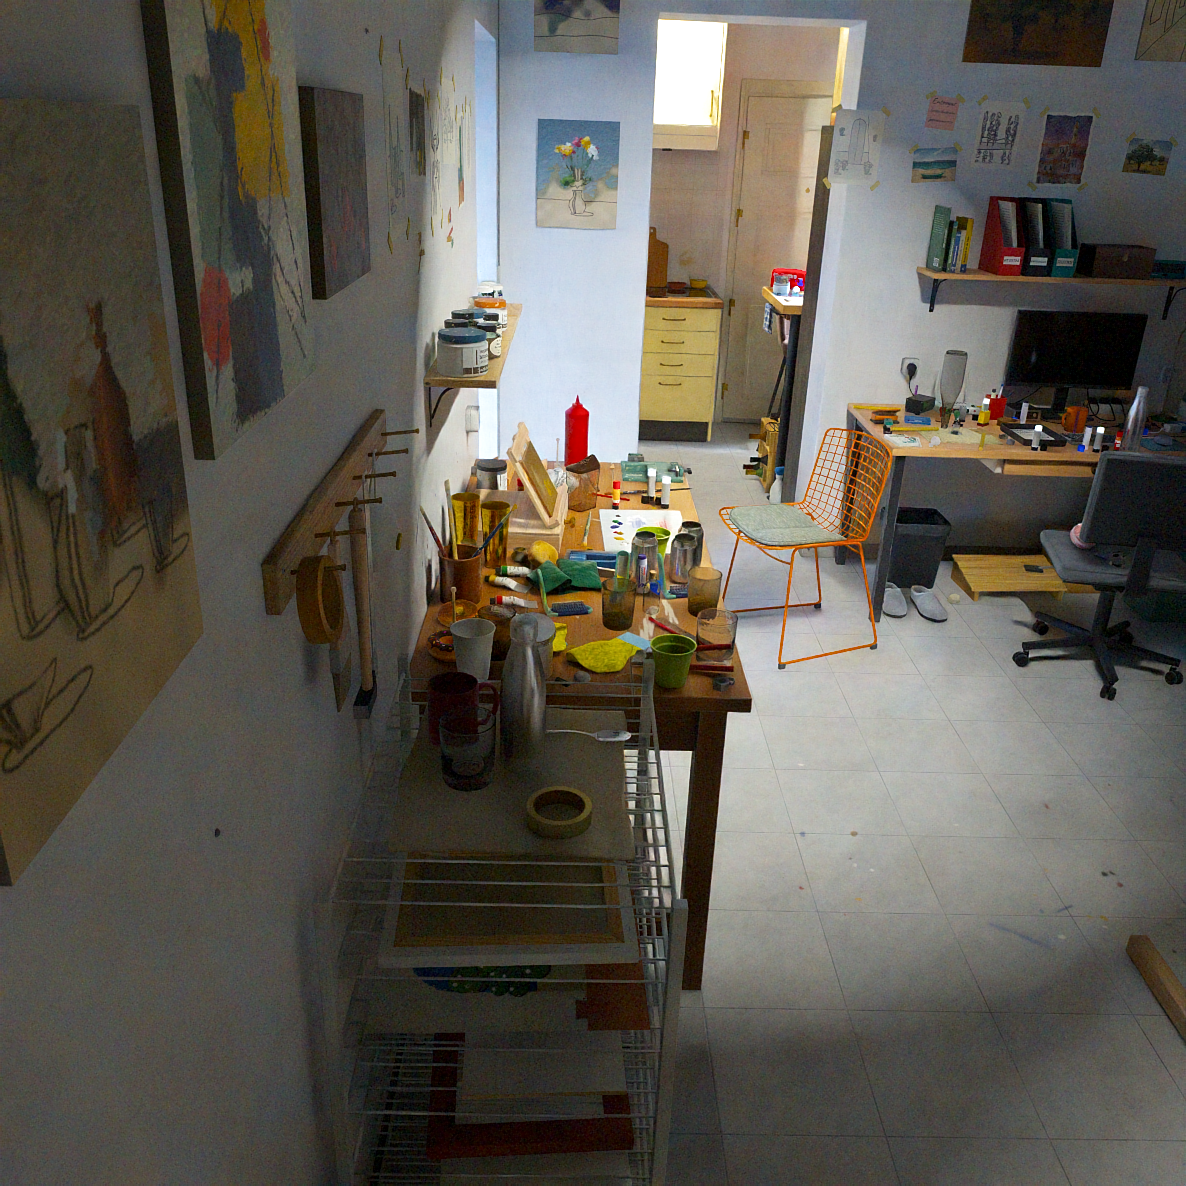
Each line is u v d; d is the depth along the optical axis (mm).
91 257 673
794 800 3166
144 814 830
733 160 6633
